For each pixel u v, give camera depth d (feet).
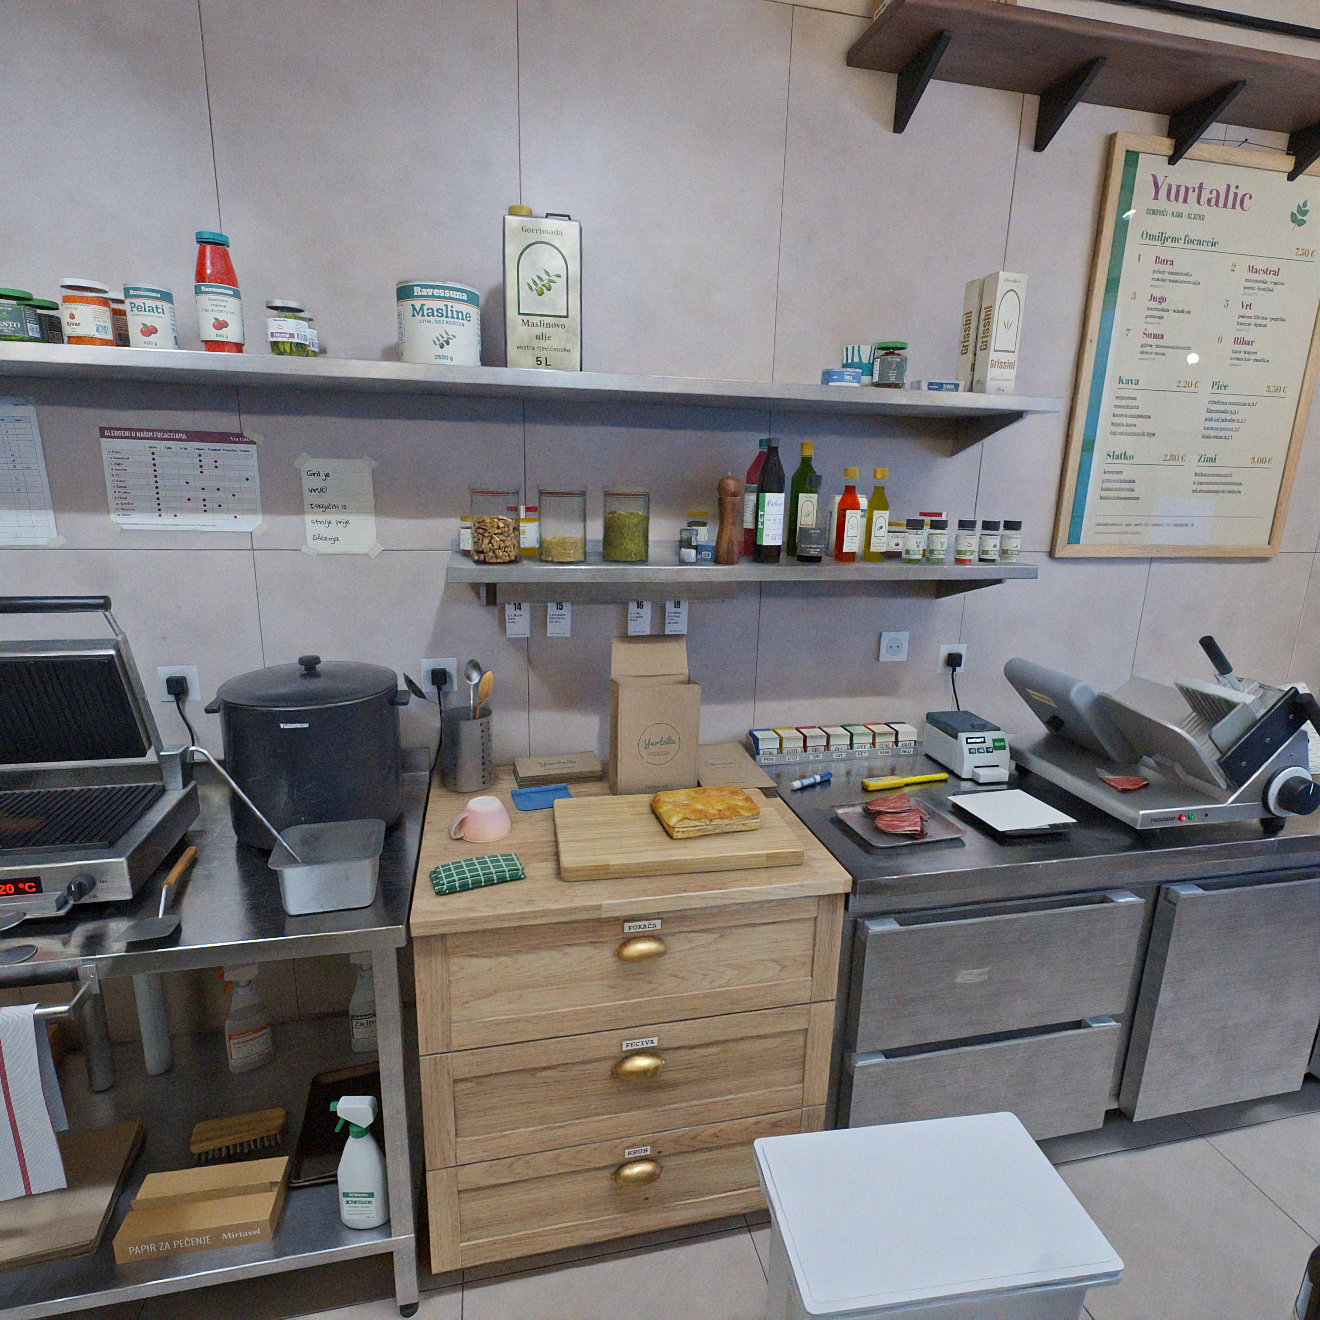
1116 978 5.527
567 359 5.038
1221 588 7.677
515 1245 4.949
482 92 5.299
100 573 5.472
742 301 6.005
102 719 4.671
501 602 6.020
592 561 5.543
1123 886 5.572
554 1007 4.623
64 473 5.282
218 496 5.515
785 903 4.791
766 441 5.913
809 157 5.869
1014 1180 3.881
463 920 4.267
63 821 4.453
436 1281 5.098
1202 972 5.708
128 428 5.295
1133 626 7.553
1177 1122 6.520
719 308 5.980
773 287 6.032
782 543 6.524
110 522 5.398
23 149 4.829
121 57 4.830
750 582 6.564
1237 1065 6.040
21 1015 3.622
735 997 4.874
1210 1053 5.938
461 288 4.824
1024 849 5.195
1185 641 7.732
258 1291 5.008
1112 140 6.296
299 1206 4.886
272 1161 5.010
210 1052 6.140
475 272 5.550
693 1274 5.186
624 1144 4.952
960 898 5.060
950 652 7.155
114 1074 5.803
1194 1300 5.099
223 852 4.886
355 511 5.739
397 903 4.366
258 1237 4.647
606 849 4.809
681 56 5.514
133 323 4.443
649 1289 5.084
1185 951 5.617
